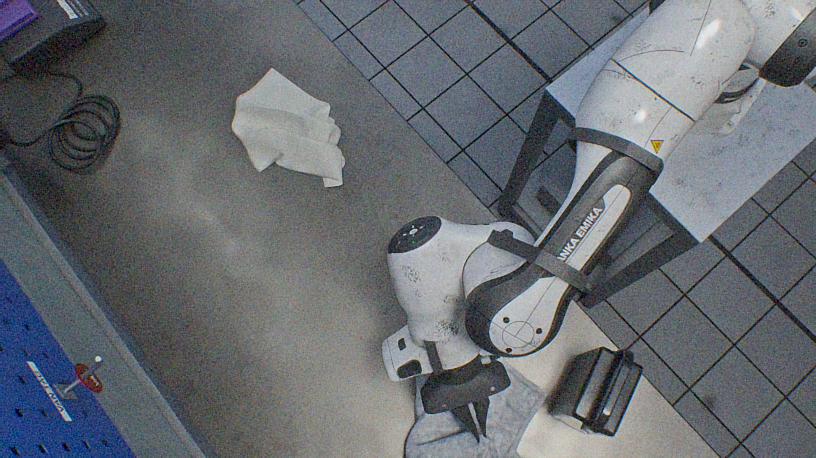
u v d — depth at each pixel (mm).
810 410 1850
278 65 1177
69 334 859
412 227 754
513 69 2176
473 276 705
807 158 2071
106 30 1203
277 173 1117
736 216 2018
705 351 1902
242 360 1027
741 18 594
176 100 1159
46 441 548
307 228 1088
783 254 1982
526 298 646
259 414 1003
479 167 2078
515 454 966
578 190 632
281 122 1130
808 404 1854
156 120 1149
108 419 690
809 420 1843
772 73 660
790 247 1988
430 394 835
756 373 1881
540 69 2176
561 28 2219
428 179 1110
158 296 1058
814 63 632
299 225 1089
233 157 1126
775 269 1969
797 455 1816
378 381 1015
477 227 754
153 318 1048
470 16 2237
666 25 611
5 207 999
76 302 975
